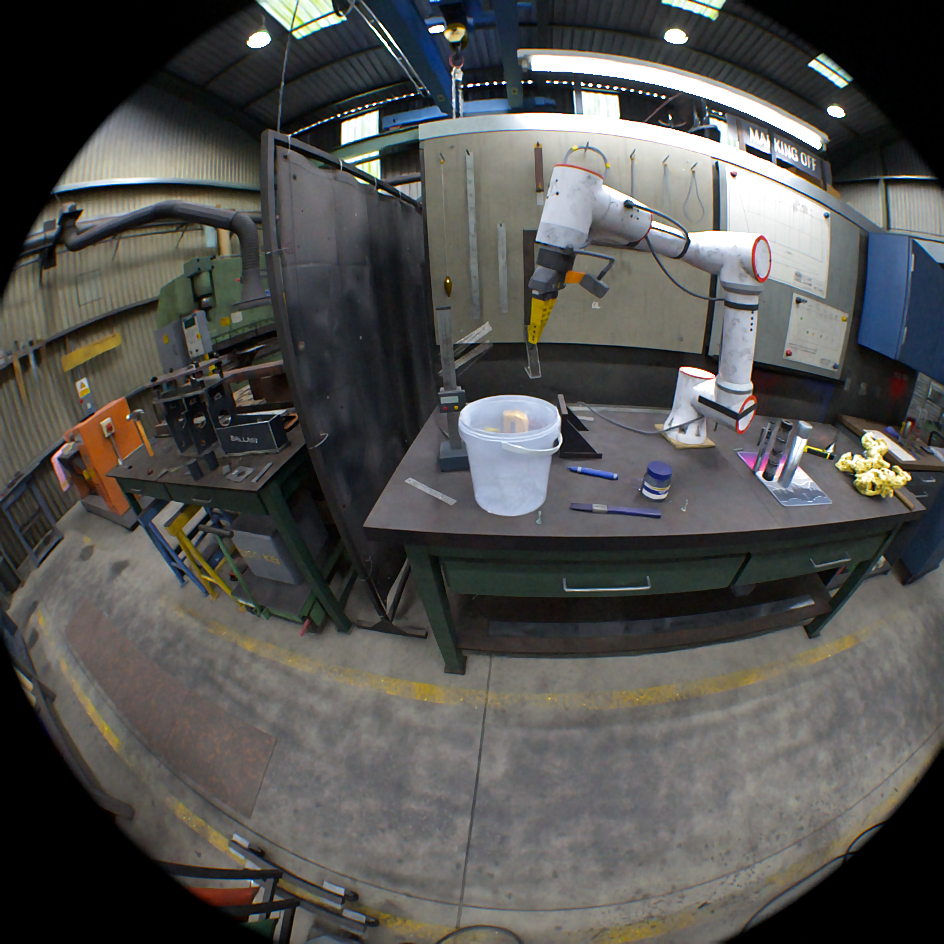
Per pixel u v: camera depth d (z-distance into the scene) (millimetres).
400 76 3487
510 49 1869
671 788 661
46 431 1420
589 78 3620
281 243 561
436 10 1668
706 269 627
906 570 1045
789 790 468
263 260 3654
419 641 1277
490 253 977
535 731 935
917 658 552
